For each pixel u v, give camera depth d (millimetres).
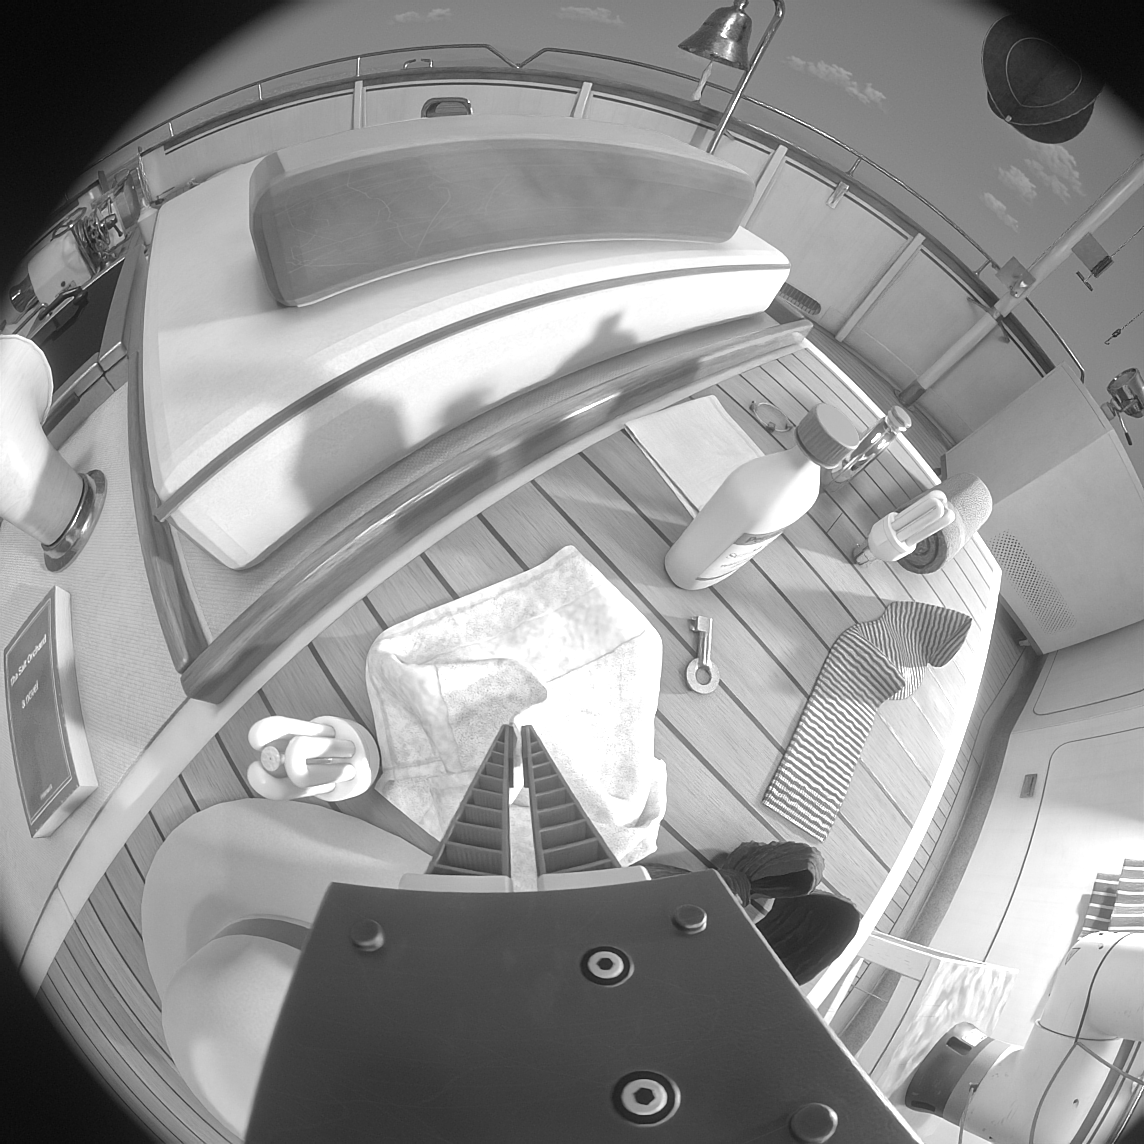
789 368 483
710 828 265
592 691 259
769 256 381
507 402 327
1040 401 973
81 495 149
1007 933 600
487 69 705
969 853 942
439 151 121
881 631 365
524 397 334
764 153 1090
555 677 255
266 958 105
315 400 164
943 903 873
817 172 1090
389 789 208
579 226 229
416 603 255
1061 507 914
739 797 278
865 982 803
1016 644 1532
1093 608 1047
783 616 338
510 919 58
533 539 294
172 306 130
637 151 185
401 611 250
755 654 318
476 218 178
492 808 123
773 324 523
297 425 165
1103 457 682
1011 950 547
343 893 53
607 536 312
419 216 153
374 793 210
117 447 180
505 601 271
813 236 1425
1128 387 817
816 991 243
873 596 383
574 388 353
